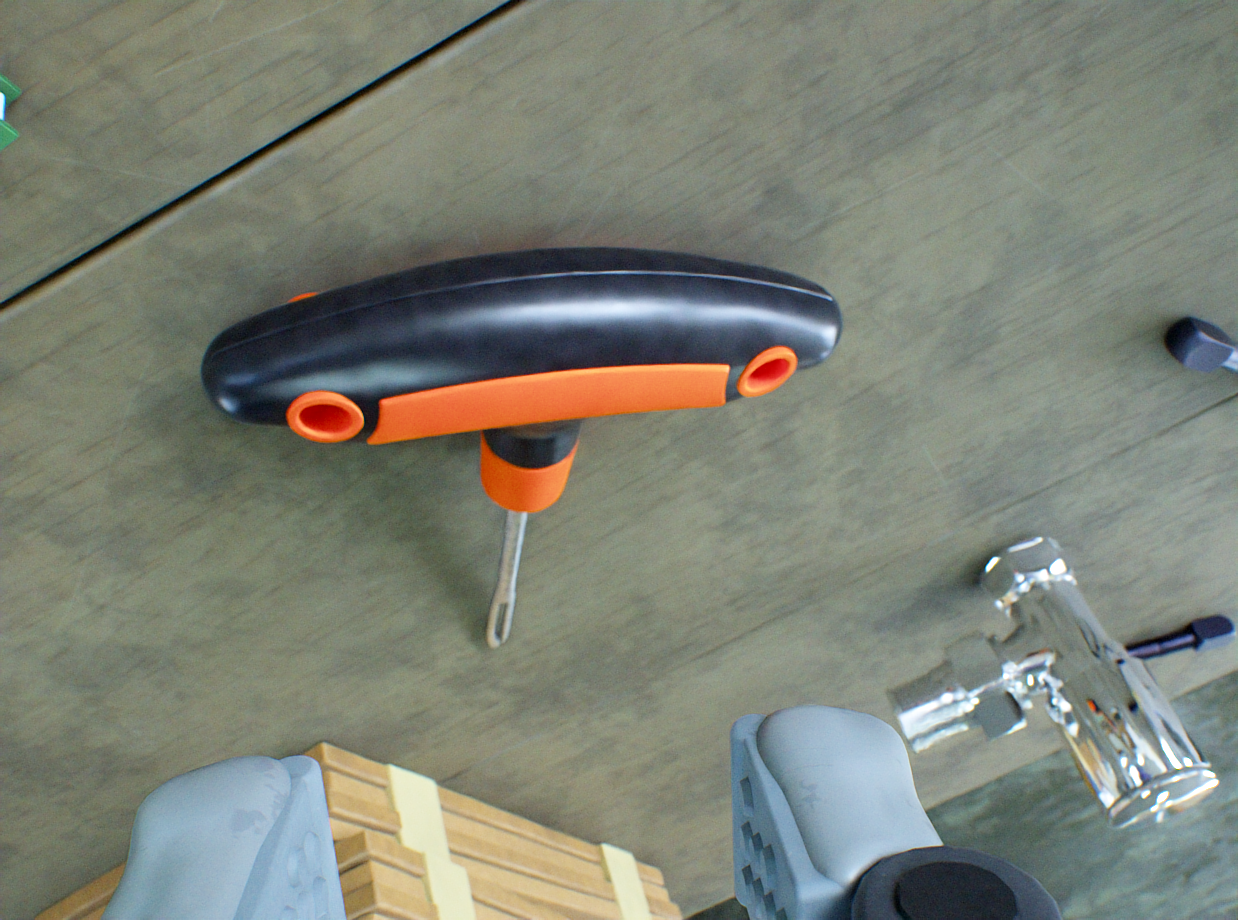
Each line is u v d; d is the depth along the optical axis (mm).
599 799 417
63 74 174
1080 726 328
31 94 175
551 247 224
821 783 87
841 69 213
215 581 269
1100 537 376
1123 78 233
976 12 212
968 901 75
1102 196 257
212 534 257
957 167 238
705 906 534
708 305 215
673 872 491
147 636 277
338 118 192
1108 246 270
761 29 202
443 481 266
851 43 209
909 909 74
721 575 328
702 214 229
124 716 298
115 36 172
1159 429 336
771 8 199
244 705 310
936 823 3025
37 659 272
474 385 204
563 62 196
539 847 408
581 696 357
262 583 274
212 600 274
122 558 255
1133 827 329
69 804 321
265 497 253
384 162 200
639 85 203
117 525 247
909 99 222
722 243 236
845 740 92
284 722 321
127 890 82
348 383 200
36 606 258
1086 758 326
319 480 254
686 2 194
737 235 235
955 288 266
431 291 203
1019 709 342
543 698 351
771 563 331
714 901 532
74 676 280
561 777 395
